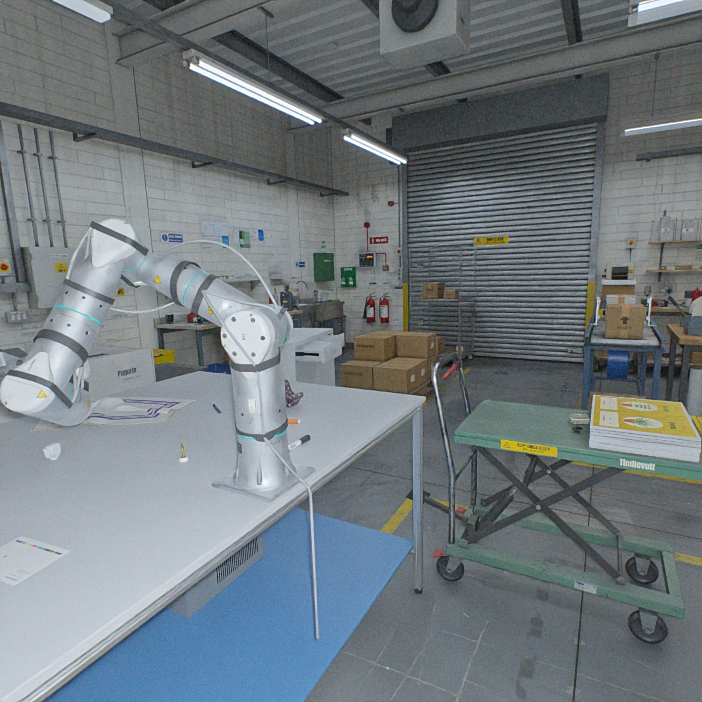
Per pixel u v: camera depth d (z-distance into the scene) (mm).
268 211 6462
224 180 5703
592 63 4799
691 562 2149
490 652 1687
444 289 6783
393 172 7318
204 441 1446
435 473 3162
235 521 975
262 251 6402
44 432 1579
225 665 1394
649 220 5805
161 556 861
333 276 7777
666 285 5813
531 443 1728
